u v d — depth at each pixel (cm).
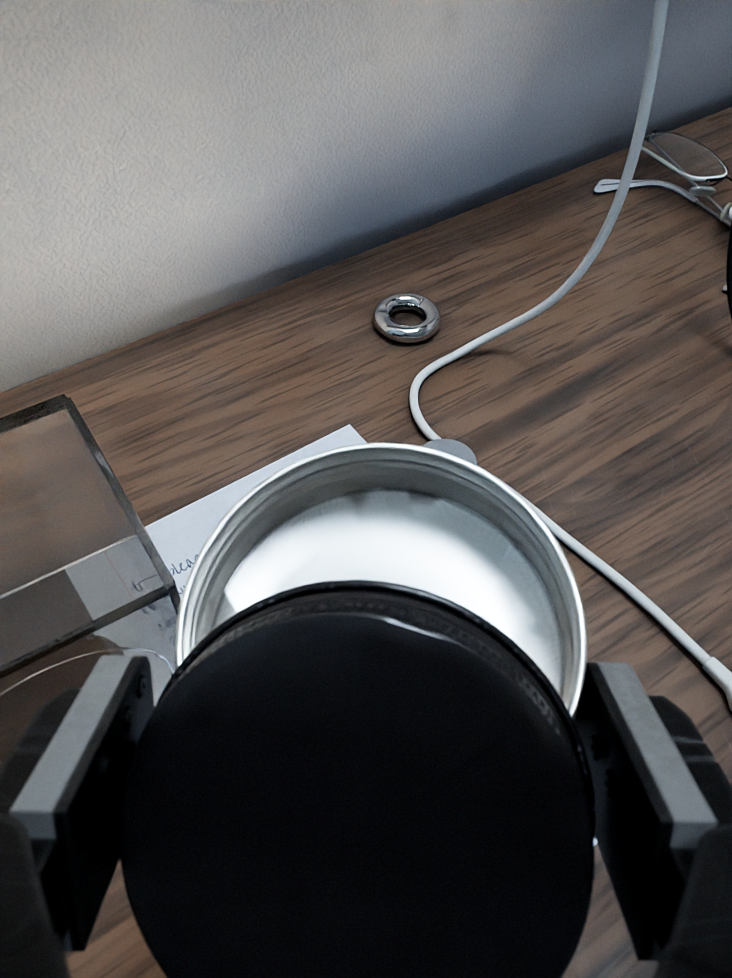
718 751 25.4
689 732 11.7
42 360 36.9
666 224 43.7
